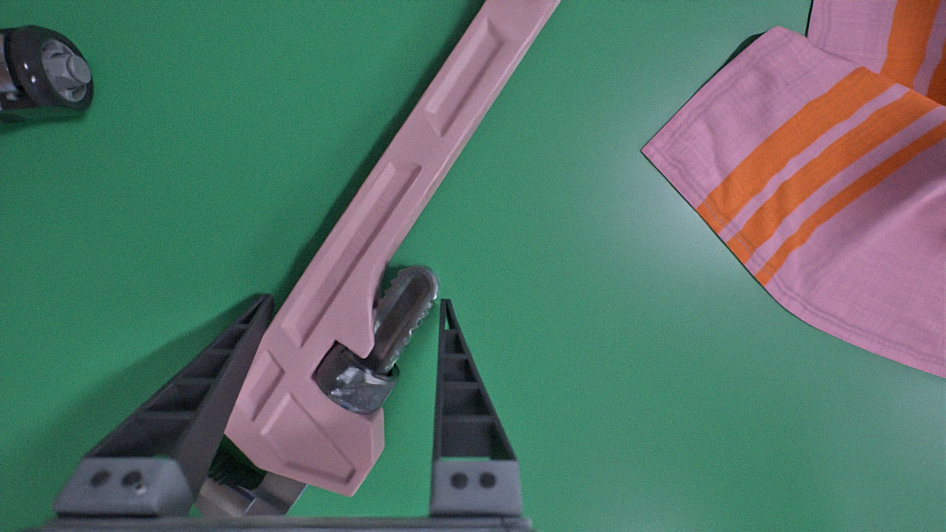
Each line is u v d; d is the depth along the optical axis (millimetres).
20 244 203
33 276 204
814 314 219
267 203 206
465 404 165
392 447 218
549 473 222
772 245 216
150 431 146
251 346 179
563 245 213
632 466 223
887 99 200
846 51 209
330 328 190
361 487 219
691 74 208
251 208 206
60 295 205
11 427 210
